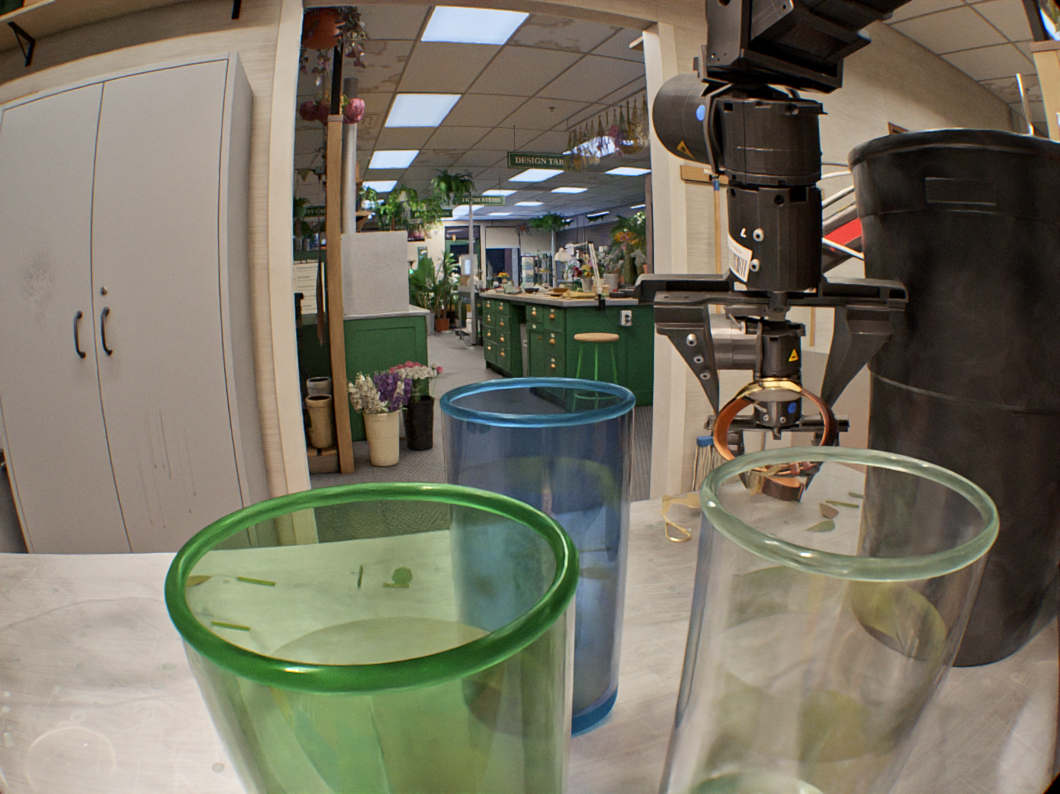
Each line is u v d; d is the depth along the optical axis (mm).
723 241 2310
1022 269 237
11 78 1281
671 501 644
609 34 3360
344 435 3385
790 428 629
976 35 2148
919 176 280
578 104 5143
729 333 598
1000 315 254
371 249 3920
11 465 1239
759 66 277
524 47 3636
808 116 255
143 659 345
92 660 326
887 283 302
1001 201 235
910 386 322
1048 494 254
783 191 275
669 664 377
